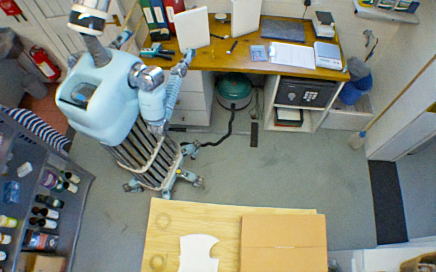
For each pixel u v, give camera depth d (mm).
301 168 2148
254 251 868
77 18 701
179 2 1557
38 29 1764
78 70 888
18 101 2540
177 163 1895
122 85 918
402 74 1629
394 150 1933
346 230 1889
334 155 2194
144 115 1036
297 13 1709
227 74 2145
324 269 826
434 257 933
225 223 1080
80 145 2303
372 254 1045
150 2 1438
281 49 1570
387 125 1841
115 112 919
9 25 1861
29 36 2005
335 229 1899
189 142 2287
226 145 2265
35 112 2518
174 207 1116
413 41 1477
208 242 1039
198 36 1508
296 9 1677
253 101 2473
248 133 2275
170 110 1207
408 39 1532
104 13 747
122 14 1620
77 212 1904
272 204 2016
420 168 2101
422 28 1371
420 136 1664
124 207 2025
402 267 979
